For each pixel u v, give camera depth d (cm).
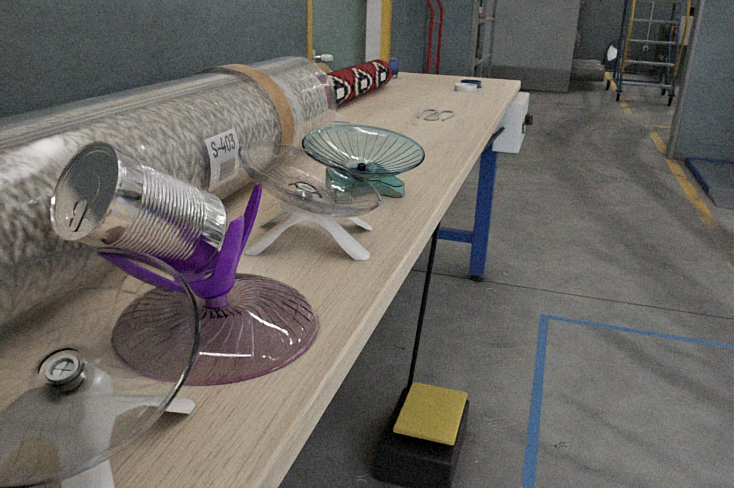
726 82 434.8
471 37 477.8
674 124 460.6
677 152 461.9
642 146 501.8
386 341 204.4
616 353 201.1
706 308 232.9
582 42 1102.2
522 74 790.8
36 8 127.8
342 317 56.0
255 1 218.7
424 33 486.7
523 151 468.9
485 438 160.2
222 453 38.9
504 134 202.5
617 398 177.9
